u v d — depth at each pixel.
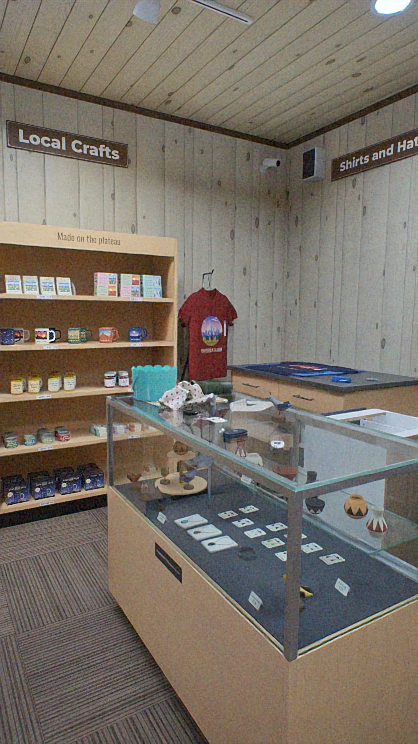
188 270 3.688
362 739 1.176
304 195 3.895
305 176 3.717
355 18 2.312
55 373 2.928
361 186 3.388
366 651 1.147
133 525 1.785
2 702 1.576
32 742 1.432
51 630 1.934
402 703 1.251
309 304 3.909
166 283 3.315
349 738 1.149
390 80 2.921
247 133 3.810
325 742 1.103
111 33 2.460
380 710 1.203
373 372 3.309
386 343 3.271
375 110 3.248
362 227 3.399
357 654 1.130
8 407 3.090
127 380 3.158
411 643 1.243
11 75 2.904
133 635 1.910
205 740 1.445
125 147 3.317
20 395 2.814
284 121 3.564
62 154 3.106
